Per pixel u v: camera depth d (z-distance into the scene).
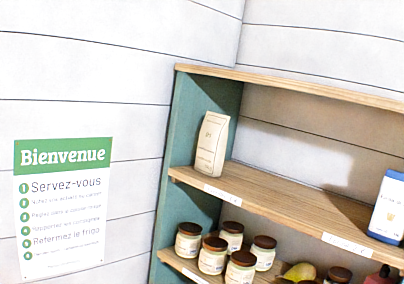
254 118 1.254
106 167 0.968
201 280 0.999
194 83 1.076
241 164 1.275
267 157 1.222
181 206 1.171
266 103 1.218
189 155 1.139
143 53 0.971
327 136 1.071
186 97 1.064
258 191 0.980
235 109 1.270
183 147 1.108
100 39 0.854
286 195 0.980
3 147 0.717
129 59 0.940
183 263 1.072
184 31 1.068
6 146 0.723
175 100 1.053
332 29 1.040
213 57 1.200
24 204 0.787
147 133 1.057
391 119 0.927
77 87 0.840
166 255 1.105
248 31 1.256
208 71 0.960
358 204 0.983
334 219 0.830
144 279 1.204
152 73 1.015
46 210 0.843
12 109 0.716
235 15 1.233
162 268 1.174
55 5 0.730
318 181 1.095
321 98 1.080
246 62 1.268
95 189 0.955
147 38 0.968
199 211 1.255
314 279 1.062
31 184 0.795
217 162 1.035
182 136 1.093
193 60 1.130
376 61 0.950
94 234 0.985
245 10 1.260
